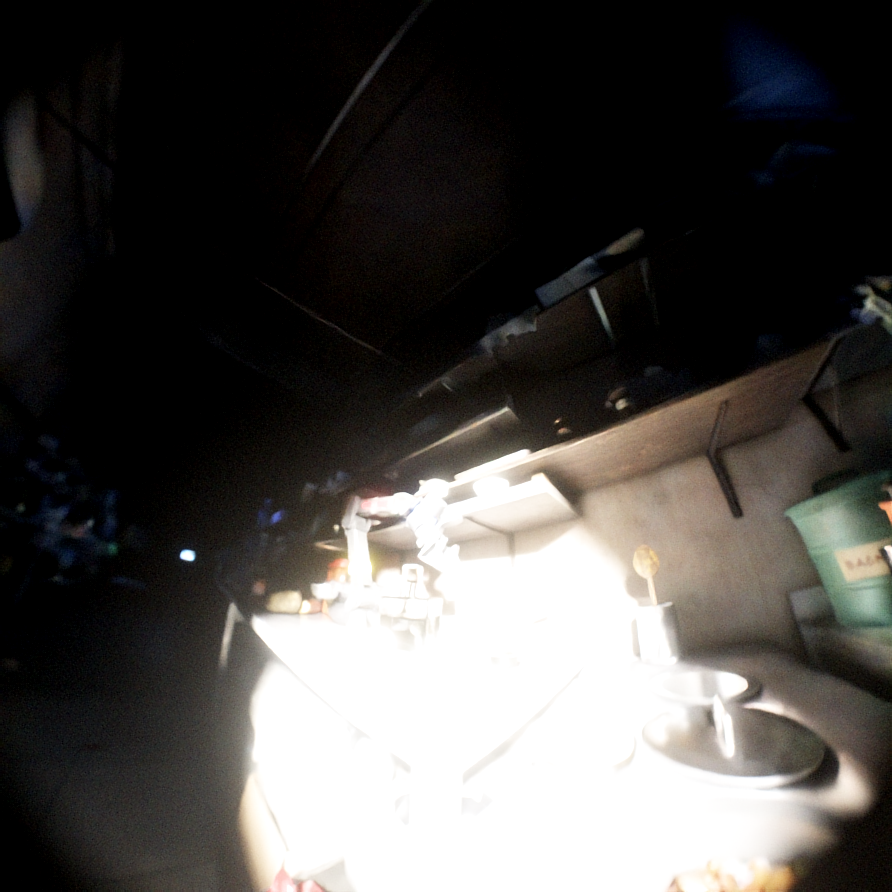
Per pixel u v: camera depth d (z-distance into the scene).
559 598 0.721
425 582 1.148
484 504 0.657
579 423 0.916
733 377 0.333
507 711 0.225
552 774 0.130
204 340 2.056
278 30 0.493
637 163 1.012
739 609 0.371
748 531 0.417
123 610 2.145
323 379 2.953
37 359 1.032
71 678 0.666
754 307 0.509
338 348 2.701
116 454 3.048
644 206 0.973
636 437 0.520
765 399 0.351
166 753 0.563
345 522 0.840
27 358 0.934
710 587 0.440
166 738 0.646
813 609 0.249
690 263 0.546
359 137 1.071
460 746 0.167
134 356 2.491
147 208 1.157
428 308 2.278
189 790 0.444
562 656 0.416
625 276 0.643
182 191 1.141
